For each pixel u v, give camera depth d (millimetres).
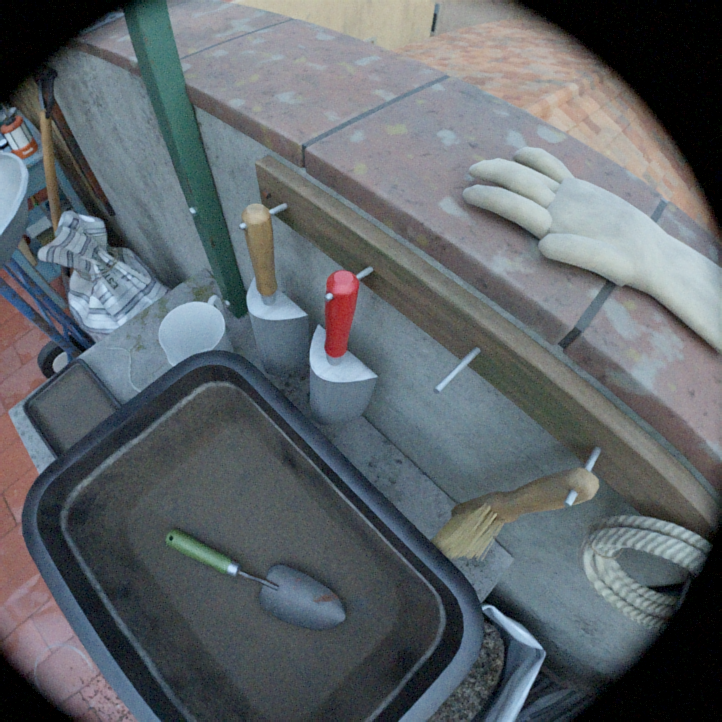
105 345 787
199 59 427
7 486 1208
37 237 1476
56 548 451
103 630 407
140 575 562
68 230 791
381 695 423
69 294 1036
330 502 580
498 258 271
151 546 609
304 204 364
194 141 464
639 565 349
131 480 595
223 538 616
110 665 379
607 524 281
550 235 252
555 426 298
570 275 265
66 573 432
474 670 747
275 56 424
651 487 251
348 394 473
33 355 1443
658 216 302
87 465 506
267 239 384
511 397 319
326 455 491
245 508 638
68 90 792
